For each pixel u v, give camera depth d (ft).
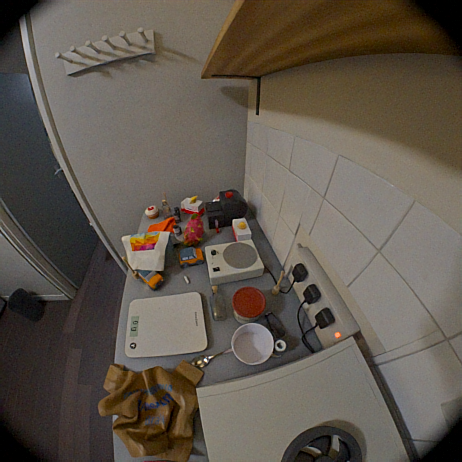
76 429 1.543
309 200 1.170
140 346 1.114
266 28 0.399
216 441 0.361
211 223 2.239
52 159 3.526
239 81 1.729
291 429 0.379
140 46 1.158
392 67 0.341
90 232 5.581
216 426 0.405
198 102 1.832
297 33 0.402
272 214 1.876
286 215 1.560
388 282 0.593
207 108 1.909
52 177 3.582
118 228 2.841
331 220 0.973
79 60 1.021
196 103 1.836
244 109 2.002
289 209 1.486
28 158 2.584
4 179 1.927
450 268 0.314
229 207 2.126
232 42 0.560
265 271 1.775
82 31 0.822
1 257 2.342
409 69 0.284
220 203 2.349
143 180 2.384
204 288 1.625
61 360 2.626
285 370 0.564
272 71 1.126
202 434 0.696
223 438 0.370
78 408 1.913
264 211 2.100
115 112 1.638
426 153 0.359
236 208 2.160
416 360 0.387
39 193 3.070
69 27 0.719
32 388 1.820
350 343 0.611
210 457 0.312
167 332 1.226
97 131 1.715
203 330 1.255
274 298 1.530
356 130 0.651
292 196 1.397
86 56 1.024
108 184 2.258
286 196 1.500
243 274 1.620
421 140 0.363
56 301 3.866
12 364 2.009
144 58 1.301
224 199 2.152
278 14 0.293
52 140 1.539
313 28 0.338
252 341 1.210
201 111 1.921
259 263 1.657
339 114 0.719
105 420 1.896
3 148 1.780
